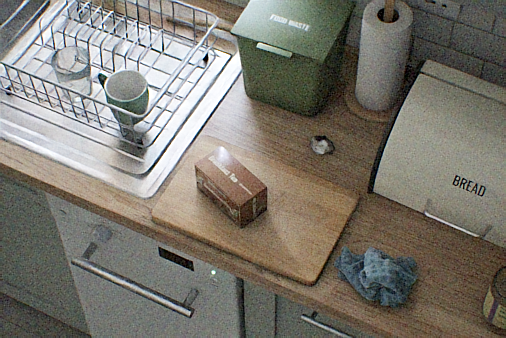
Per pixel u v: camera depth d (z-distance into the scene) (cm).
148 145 197.9
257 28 191.8
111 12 210.0
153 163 198.3
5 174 213.6
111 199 192.9
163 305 203.7
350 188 193.4
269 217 187.3
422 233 186.9
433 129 182.0
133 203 192.3
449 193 182.6
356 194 190.0
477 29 197.0
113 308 234.5
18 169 197.7
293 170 193.7
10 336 277.4
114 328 243.8
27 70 214.0
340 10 194.3
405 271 177.1
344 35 197.4
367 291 176.5
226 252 185.2
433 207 186.0
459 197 182.0
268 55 192.7
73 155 199.2
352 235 186.9
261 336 210.7
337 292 179.7
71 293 244.4
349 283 180.8
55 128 204.3
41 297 258.9
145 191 193.6
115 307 233.5
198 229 186.0
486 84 184.2
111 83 198.8
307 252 182.5
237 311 204.0
